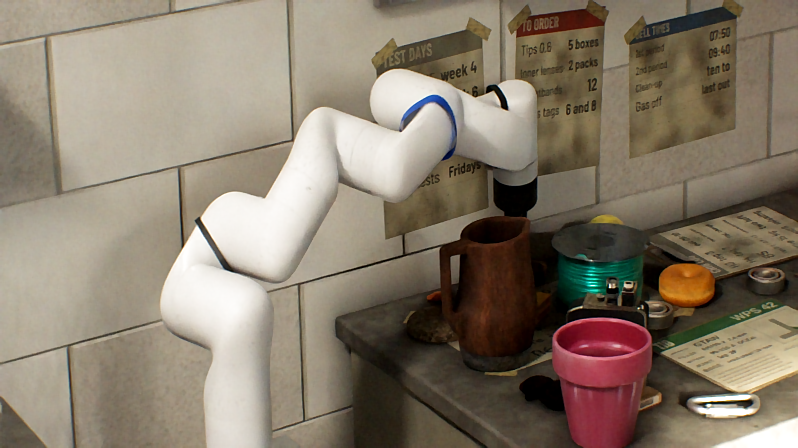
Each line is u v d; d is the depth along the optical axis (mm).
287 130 3078
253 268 2694
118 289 2979
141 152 2949
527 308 2947
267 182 3078
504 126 2997
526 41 3284
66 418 2979
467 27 3214
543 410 2842
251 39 3008
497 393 2899
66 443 2988
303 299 3162
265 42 3023
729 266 3311
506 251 2913
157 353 3039
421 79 2846
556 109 3350
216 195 3034
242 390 2654
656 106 3468
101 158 2916
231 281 2648
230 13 2979
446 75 3212
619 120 3433
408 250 3251
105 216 2940
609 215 3337
